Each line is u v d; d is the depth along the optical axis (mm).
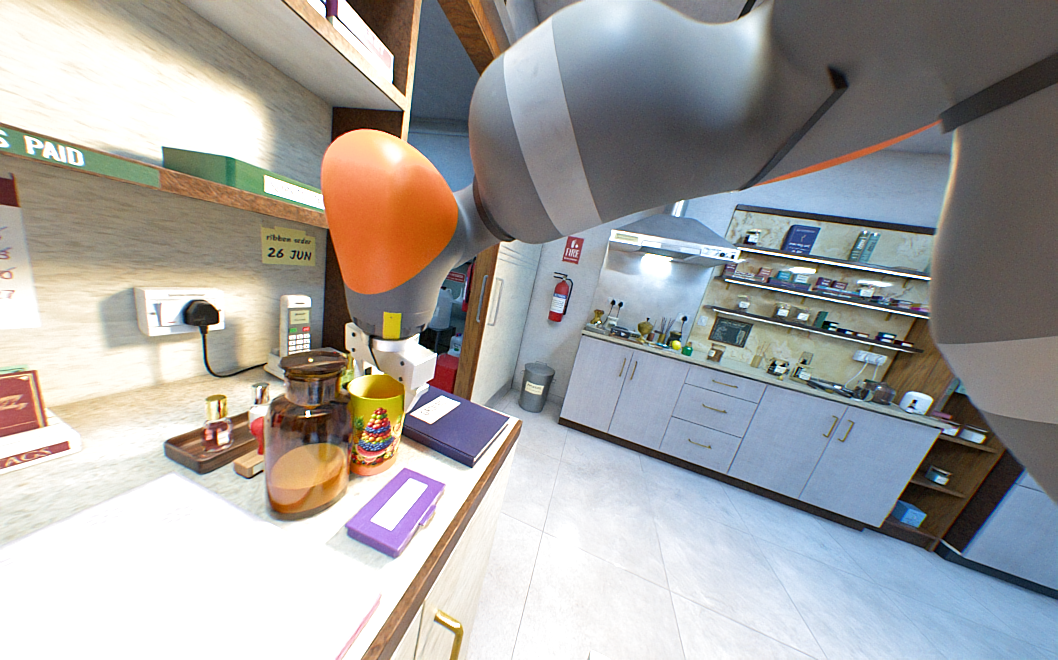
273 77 506
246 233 529
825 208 1956
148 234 419
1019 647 1290
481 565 597
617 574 1220
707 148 173
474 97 185
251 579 237
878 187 1859
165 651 189
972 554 1675
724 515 1731
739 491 2009
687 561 1358
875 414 1684
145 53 376
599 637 984
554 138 162
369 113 587
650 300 2387
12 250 327
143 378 453
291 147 561
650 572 1262
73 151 243
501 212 211
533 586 1100
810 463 1826
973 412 1778
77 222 362
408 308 301
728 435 1948
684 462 2132
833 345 2054
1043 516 1556
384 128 582
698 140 168
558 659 903
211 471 338
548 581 1130
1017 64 88
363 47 475
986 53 94
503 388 2595
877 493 1744
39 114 322
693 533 1537
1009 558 1628
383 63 516
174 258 451
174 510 276
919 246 1836
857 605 1323
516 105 163
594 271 2493
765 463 1906
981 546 1657
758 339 2189
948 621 1343
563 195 184
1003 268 103
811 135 168
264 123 512
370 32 479
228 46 445
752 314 2030
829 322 1945
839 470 1784
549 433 2223
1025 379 105
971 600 1497
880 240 1888
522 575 1131
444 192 271
